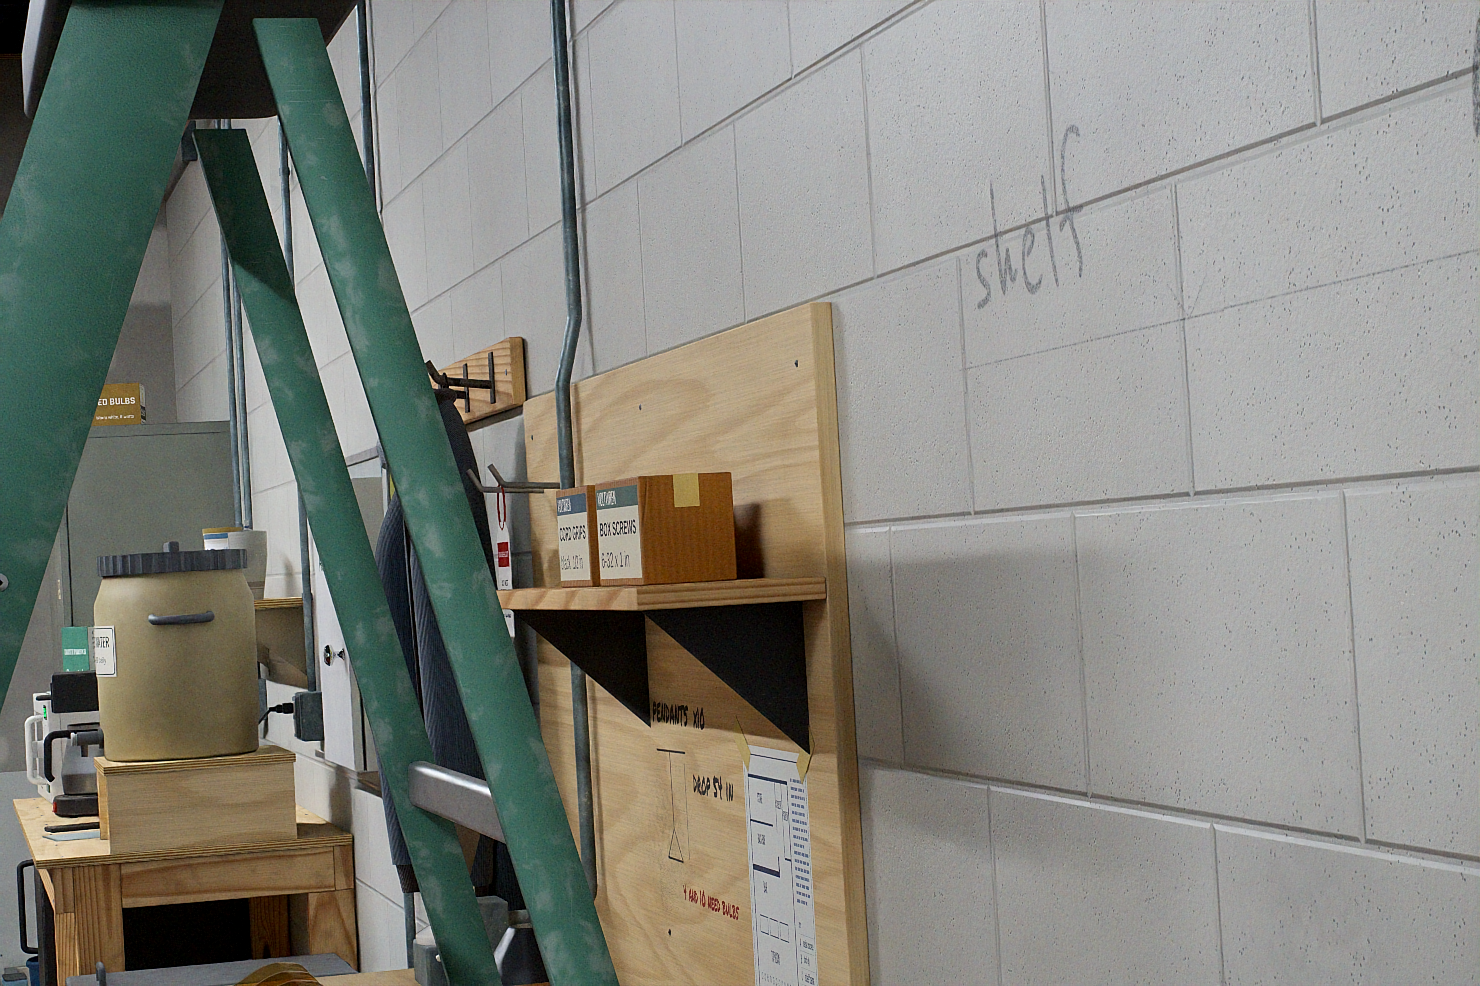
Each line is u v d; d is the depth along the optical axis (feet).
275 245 6.419
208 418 27.266
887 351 7.927
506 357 12.754
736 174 9.299
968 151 7.241
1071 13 6.556
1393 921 5.300
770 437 8.834
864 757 8.304
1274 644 5.716
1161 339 6.167
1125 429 6.376
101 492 24.437
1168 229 6.105
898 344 7.834
